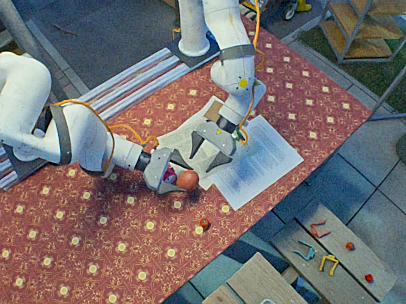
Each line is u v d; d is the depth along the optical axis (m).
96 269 0.807
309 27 2.373
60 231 0.856
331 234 1.128
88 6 2.518
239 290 0.764
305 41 2.279
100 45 2.262
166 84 1.111
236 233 0.859
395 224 1.591
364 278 1.045
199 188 0.925
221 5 0.622
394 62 2.178
